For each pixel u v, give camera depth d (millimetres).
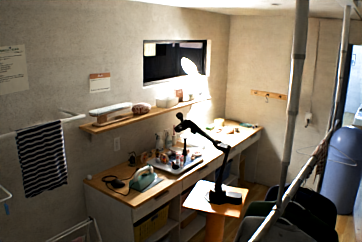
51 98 1998
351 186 3194
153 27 2709
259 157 4035
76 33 2061
